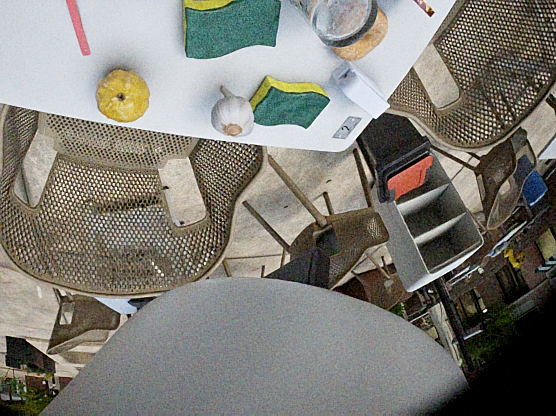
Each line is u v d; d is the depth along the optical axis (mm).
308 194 2286
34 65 415
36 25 383
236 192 873
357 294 4245
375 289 3466
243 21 409
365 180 1878
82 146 939
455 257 1715
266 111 509
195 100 506
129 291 820
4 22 370
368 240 1614
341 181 2282
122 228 918
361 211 1713
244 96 520
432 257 2051
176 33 432
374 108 519
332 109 581
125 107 392
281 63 495
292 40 474
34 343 4686
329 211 2188
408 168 1346
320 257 62
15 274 2472
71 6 376
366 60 527
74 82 445
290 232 2647
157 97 488
